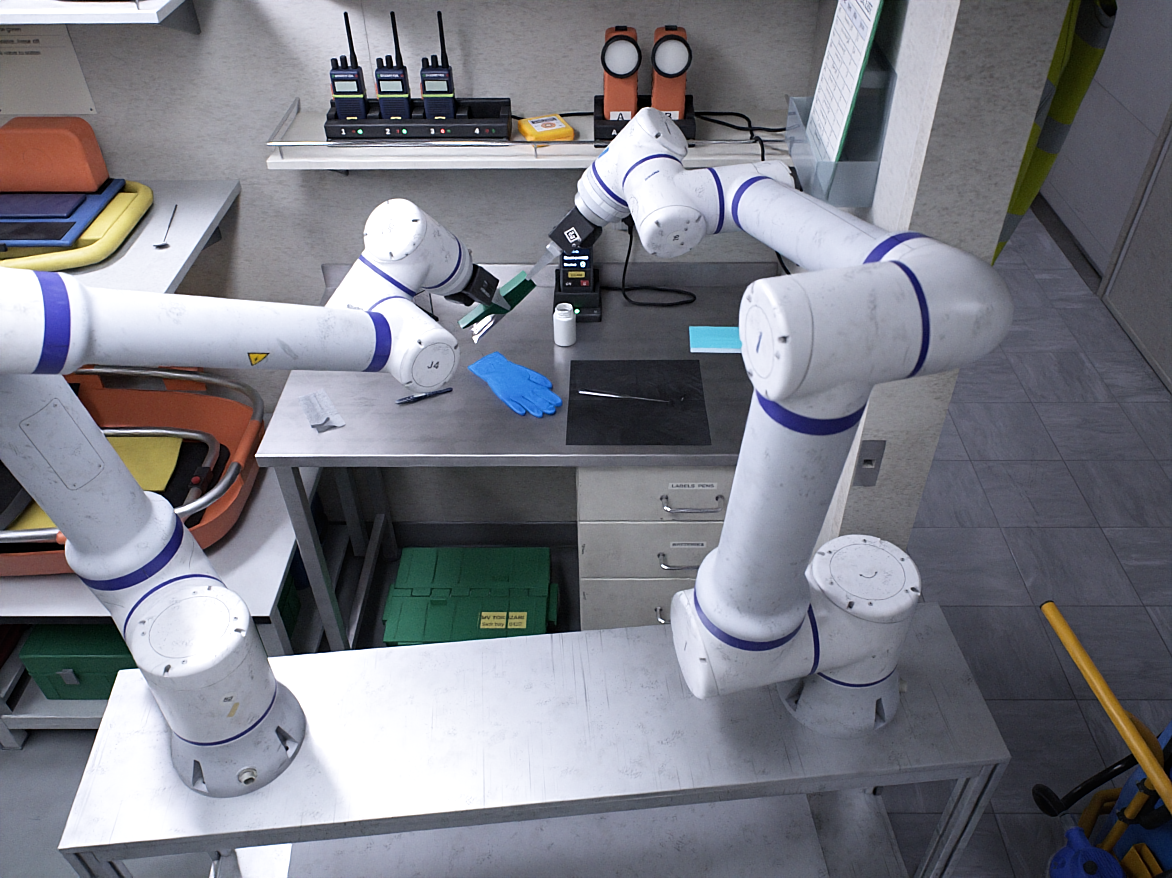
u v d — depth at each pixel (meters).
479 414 1.872
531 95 1.950
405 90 1.803
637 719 1.519
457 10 1.843
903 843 2.121
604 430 1.830
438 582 2.443
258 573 2.060
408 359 1.304
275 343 1.185
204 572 1.429
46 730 2.357
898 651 1.412
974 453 3.120
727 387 1.932
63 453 1.210
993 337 0.921
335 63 1.782
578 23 1.857
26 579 2.052
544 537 2.796
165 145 2.024
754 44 1.881
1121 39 3.779
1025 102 1.147
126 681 1.582
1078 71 1.359
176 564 1.399
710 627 1.284
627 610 2.106
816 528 1.118
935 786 2.225
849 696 1.449
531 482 2.662
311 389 1.938
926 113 1.185
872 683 1.432
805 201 1.239
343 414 1.875
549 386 1.926
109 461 1.281
